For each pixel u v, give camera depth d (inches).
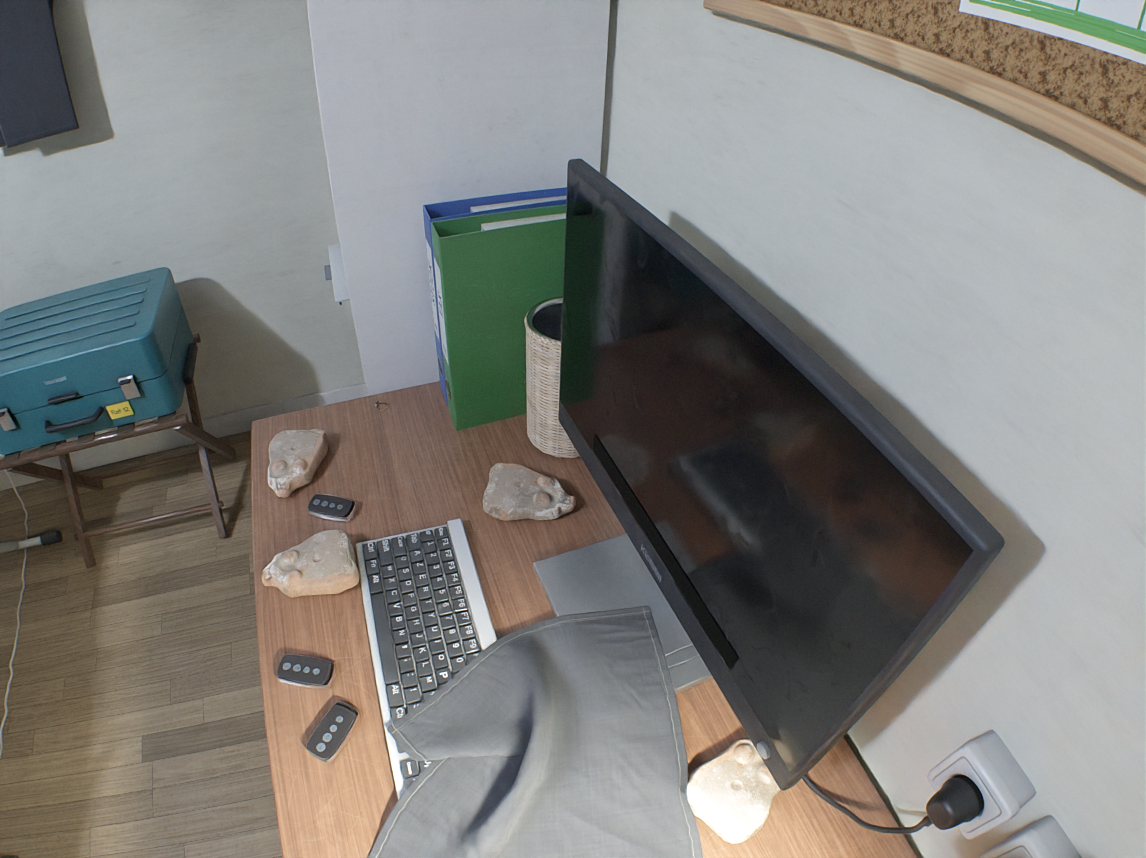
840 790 23.24
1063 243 12.96
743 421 18.00
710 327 18.43
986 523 11.22
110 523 67.91
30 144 48.69
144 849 42.25
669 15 26.72
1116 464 12.73
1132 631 12.64
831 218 20.98
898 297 18.96
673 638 28.17
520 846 21.62
